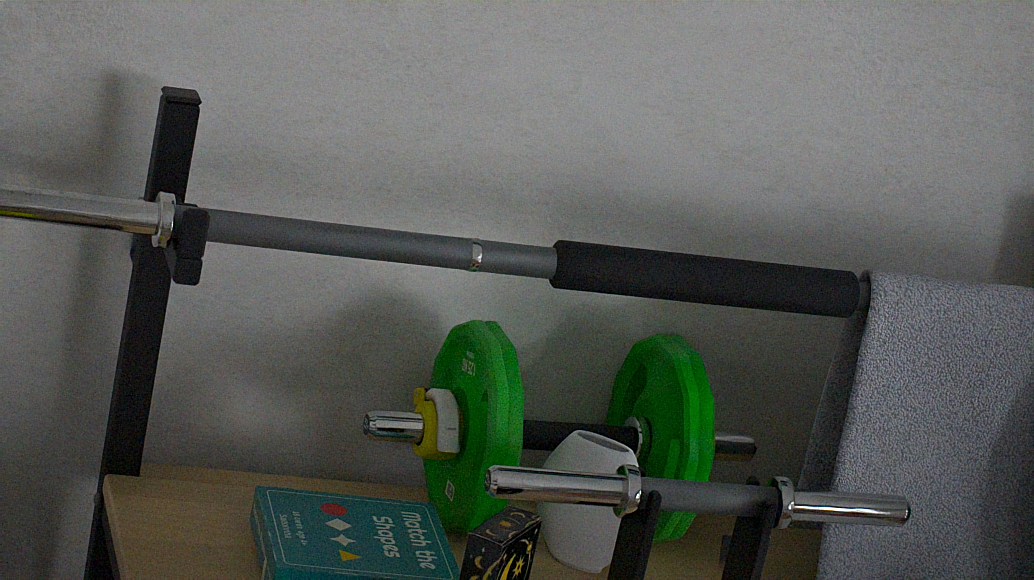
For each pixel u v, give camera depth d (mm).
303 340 2320
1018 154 2445
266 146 2259
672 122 2347
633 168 2350
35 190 2002
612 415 2396
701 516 2407
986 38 2401
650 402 2313
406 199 2305
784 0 2339
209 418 2319
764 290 2164
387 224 2307
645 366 2347
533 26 2287
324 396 2341
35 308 2249
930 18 2381
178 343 2291
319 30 2240
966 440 2258
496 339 2226
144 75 2213
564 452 2224
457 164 2307
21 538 2309
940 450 2253
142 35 2203
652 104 2337
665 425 2284
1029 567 2292
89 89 2205
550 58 2300
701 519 2400
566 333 2382
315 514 2142
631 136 2341
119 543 2105
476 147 2307
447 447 2213
